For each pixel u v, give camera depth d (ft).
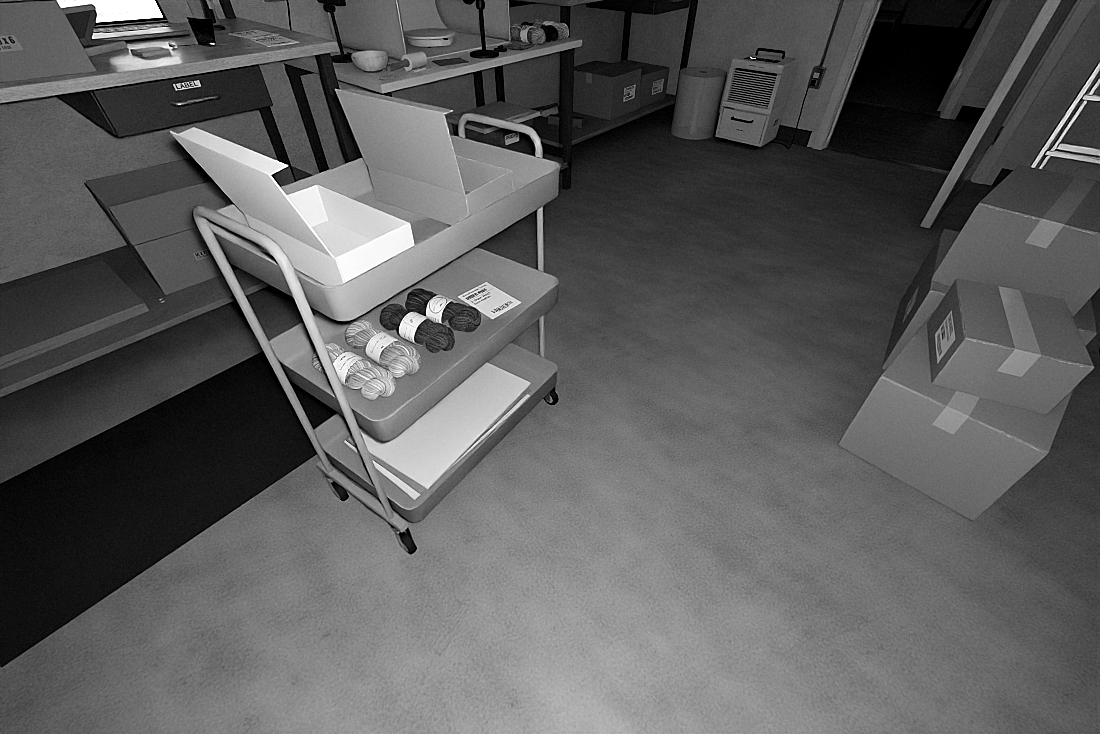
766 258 7.825
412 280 2.812
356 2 6.950
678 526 4.385
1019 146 9.321
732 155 11.191
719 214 8.988
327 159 8.544
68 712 3.401
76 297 5.790
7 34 4.012
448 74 6.631
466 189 3.811
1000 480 4.101
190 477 4.748
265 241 2.381
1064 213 4.529
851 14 9.913
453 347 3.965
